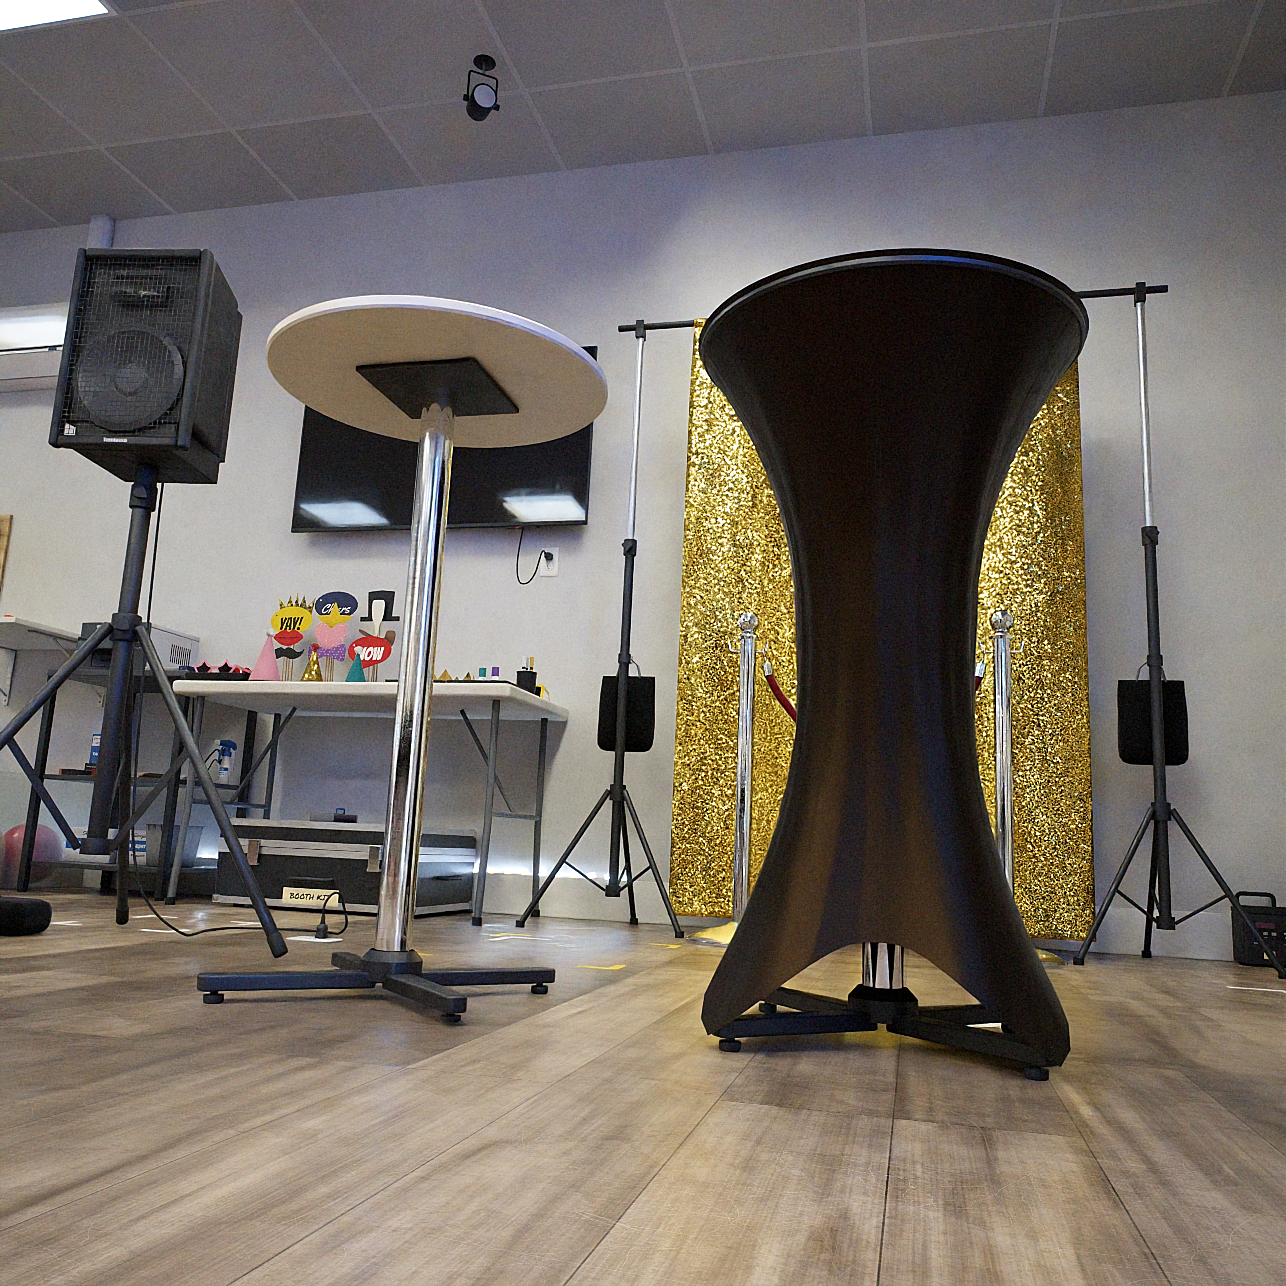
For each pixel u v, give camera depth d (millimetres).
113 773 2363
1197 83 3787
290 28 3729
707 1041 1497
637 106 4040
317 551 4383
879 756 1518
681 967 2415
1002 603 3315
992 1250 740
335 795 4159
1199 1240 780
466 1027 1518
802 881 1477
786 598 3459
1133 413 3713
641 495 4091
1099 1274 706
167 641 4169
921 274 1483
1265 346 3651
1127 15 3500
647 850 3349
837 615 1582
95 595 4603
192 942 2455
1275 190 3741
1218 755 3448
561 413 2048
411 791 1798
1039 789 3174
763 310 1587
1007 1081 1319
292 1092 1094
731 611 3529
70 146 4440
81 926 2705
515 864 3935
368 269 4584
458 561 4222
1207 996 2332
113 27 3764
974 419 1553
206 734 4345
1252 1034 1805
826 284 1520
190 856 3963
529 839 3941
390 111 4133
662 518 4053
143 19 3719
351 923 3176
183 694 3714
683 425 4104
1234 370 3661
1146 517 3251
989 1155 981
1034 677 3236
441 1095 1111
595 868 3862
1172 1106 1222
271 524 4460
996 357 1537
